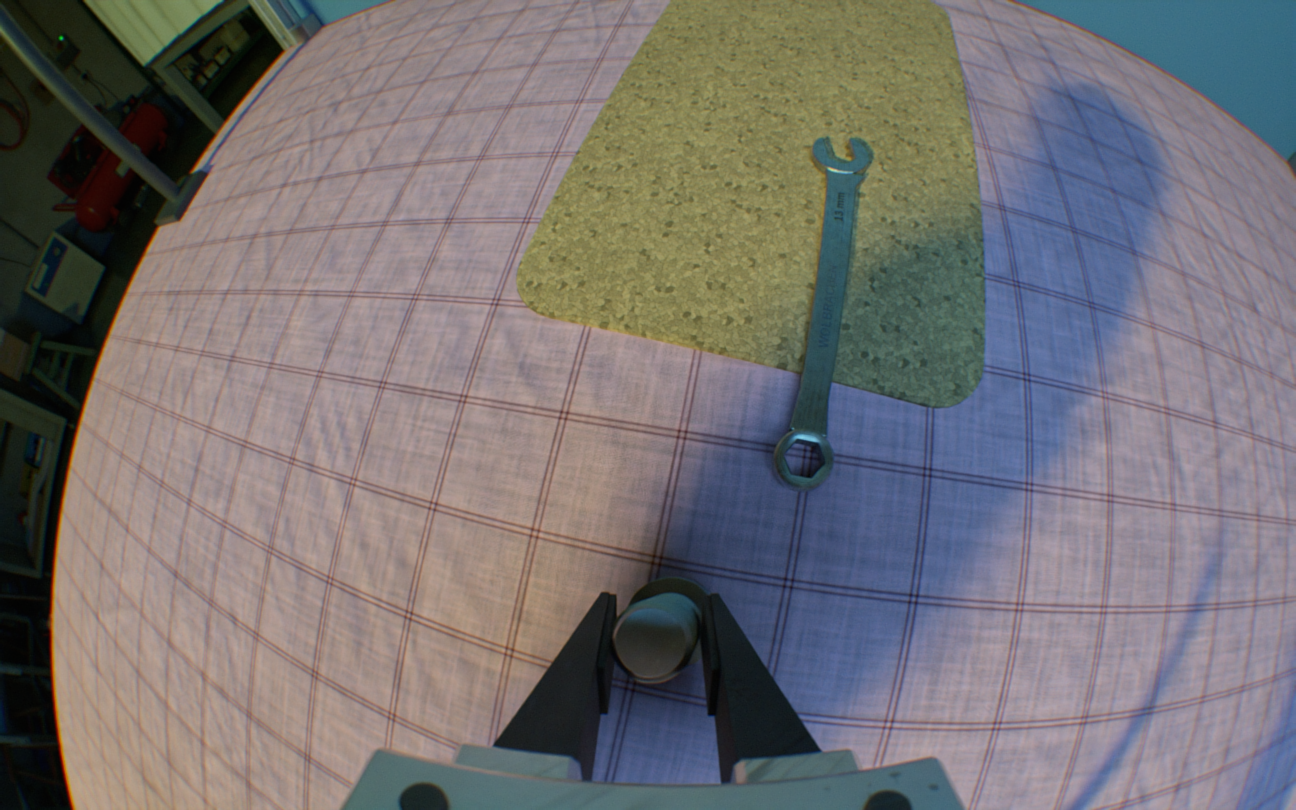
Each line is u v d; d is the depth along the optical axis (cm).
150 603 20.2
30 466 125.7
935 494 16.8
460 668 17.2
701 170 22.6
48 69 11.1
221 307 26.3
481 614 17.8
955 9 26.3
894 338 18.6
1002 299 18.7
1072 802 11.4
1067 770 12.0
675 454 18.7
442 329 22.1
